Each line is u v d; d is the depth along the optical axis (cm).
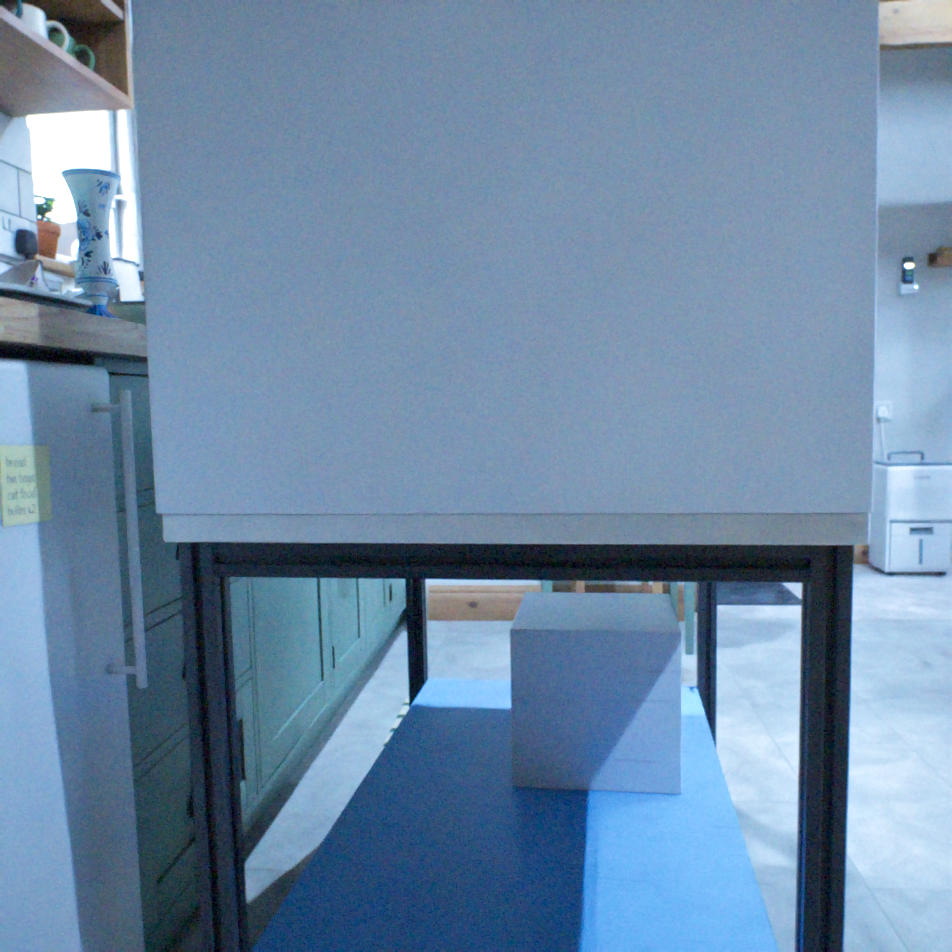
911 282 384.8
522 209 71.6
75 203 100.1
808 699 73.1
